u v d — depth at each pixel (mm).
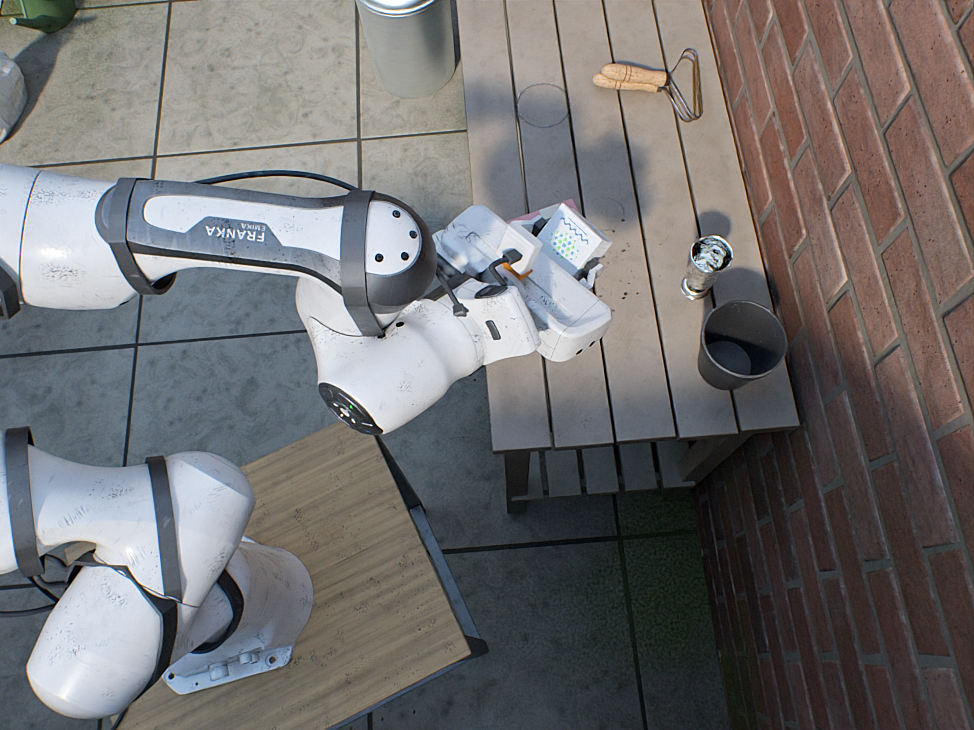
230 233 567
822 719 1136
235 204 575
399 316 699
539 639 1702
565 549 1771
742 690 1538
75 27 2389
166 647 669
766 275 1216
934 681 823
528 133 1285
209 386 1941
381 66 2162
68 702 628
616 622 1710
